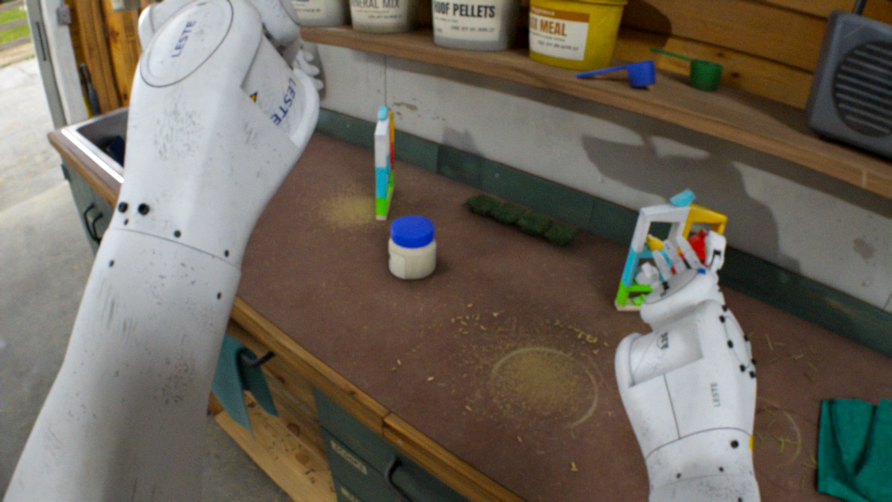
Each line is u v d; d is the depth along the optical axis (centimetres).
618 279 86.8
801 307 76.6
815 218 71.0
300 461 140.2
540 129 99.5
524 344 72.8
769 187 74.5
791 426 58.1
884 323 66.8
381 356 70.1
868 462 47.2
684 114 58.7
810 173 69.0
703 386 32.4
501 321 77.0
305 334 73.2
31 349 180.5
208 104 23.4
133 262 21.7
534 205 106.6
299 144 30.5
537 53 74.2
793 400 61.9
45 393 162.0
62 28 259.0
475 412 62.1
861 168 46.6
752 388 34.0
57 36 258.4
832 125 50.6
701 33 72.1
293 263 88.4
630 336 41.7
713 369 32.6
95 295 21.4
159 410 20.9
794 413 59.9
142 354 20.9
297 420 108.8
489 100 104.4
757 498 27.9
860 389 62.5
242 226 26.4
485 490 52.7
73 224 269.2
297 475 136.1
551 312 79.0
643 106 61.9
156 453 20.3
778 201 74.4
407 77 116.0
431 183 116.7
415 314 77.9
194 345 22.9
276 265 87.7
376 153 94.1
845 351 69.8
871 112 46.7
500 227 100.8
